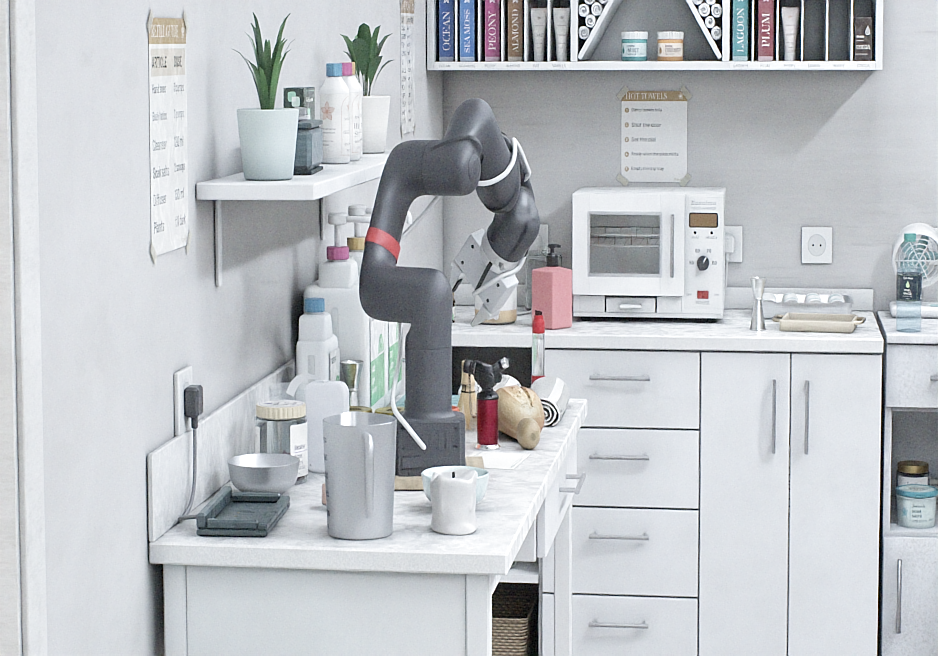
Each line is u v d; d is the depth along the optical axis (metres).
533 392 4.095
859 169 6.004
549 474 3.786
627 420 5.576
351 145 4.137
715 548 5.572
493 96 6.136
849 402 5.489
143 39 3.218
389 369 4.431
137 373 3.206
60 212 2.850
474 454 3.940
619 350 5.565
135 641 3.208
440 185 3.740
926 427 6.028
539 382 4.446
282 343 4.159
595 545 5.617
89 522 2.985
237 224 3.799
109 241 3.063
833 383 5.491
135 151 3.184
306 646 3.266
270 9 4.031
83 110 2.941
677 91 6.057
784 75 6.012
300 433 3.680
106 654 3.067
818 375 5.495
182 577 3.280
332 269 4.203
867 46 5.693
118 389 3.113
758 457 5.535
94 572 3.009
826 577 5.536
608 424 5.585
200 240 3.553
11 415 2.679
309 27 4.372
